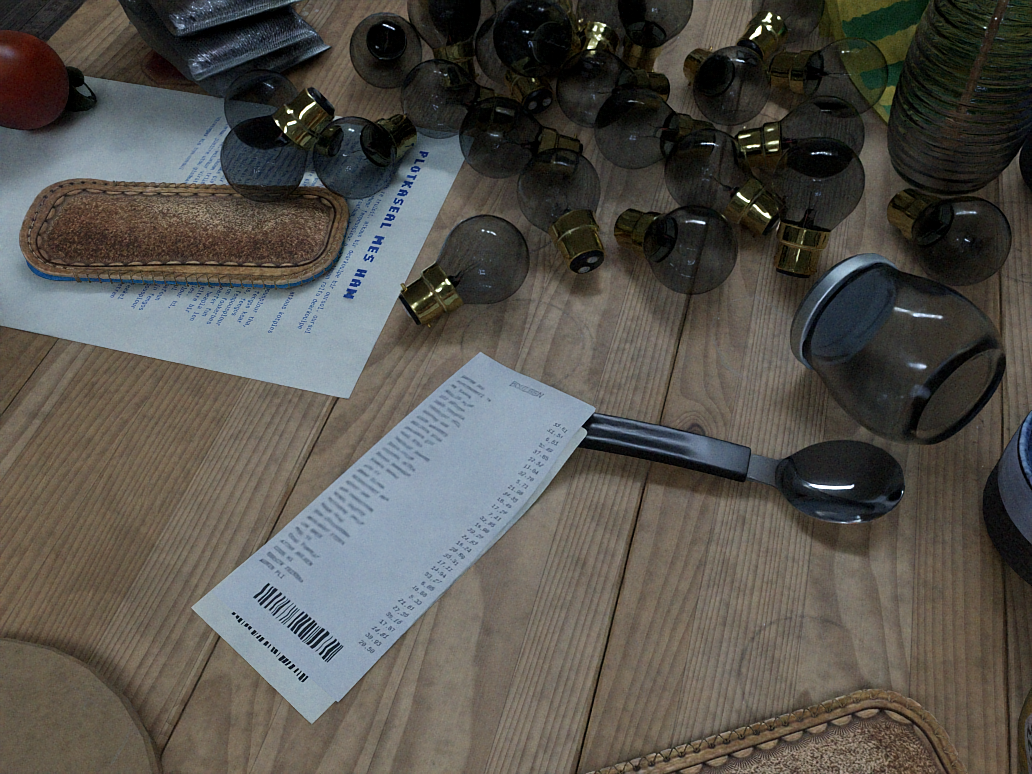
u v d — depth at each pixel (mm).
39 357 517
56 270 542
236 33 624
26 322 531
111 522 454
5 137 630
